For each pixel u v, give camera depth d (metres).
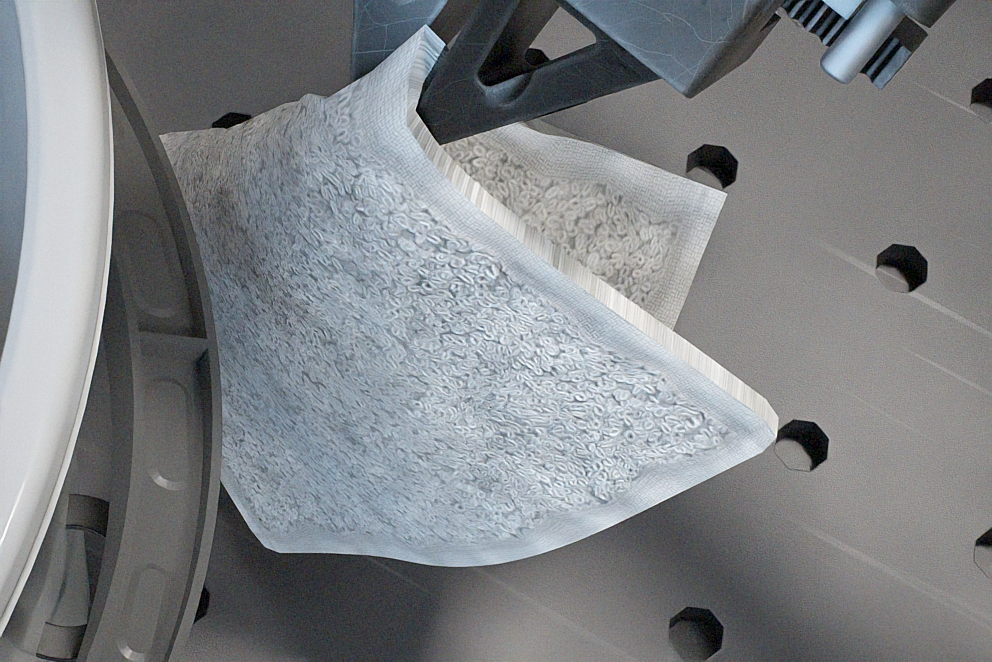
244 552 0.528
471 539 0.428
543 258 0.353
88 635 0.329
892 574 0.531
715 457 0.386
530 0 0.327
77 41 0.298
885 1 0.301
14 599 0.281
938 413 0.546
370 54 0.345
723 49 0.304
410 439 0.405
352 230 0.360
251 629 0.521
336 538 0.485
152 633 0.331
